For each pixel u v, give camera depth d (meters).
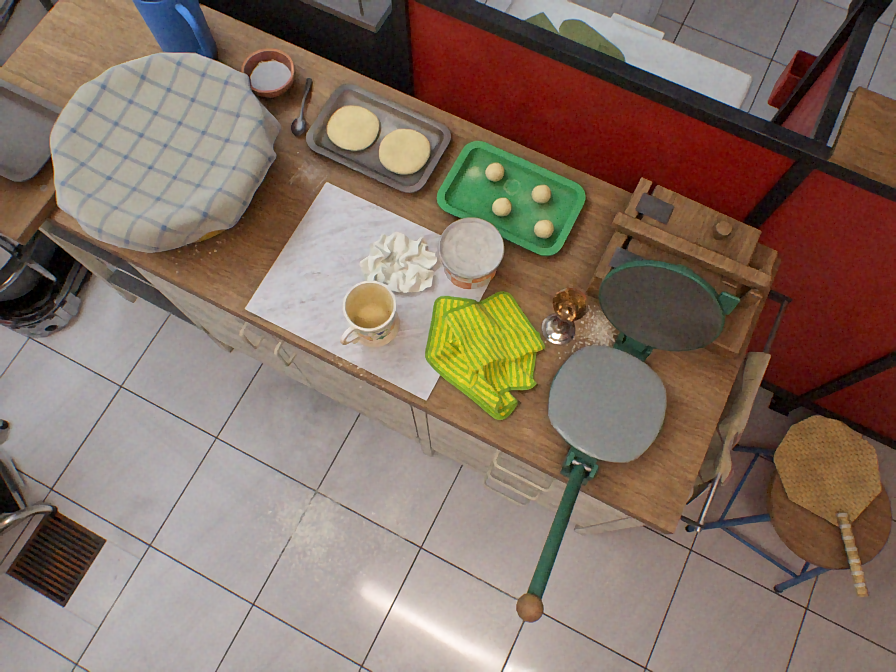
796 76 1.567
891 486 2.031
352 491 2.014
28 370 2.118
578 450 1.164
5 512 1.947
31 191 1.312
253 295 1.279
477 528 1.984
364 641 1.889
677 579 1.946
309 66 1.441
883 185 1.117
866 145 1.117
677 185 1.385
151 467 2.031
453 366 1.239
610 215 1.339
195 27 1.270
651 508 1.168
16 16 1.685
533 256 1.311
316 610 1.913
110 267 2.226
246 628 1.898
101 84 1.246
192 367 2.126
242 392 2.103
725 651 1.889
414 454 2.048
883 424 1.868
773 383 1.964
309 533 1.975
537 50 1.218
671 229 1.236
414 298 1.280
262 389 2.106
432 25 1.310
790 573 1.807
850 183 1.146
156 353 2.139
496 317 1.269
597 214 1.340
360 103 1.411
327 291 1.282
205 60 1.265
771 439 2.071
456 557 1.959
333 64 1.443
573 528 1.987
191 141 1.242
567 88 1.287
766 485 2.029
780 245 1.398
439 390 1.229
